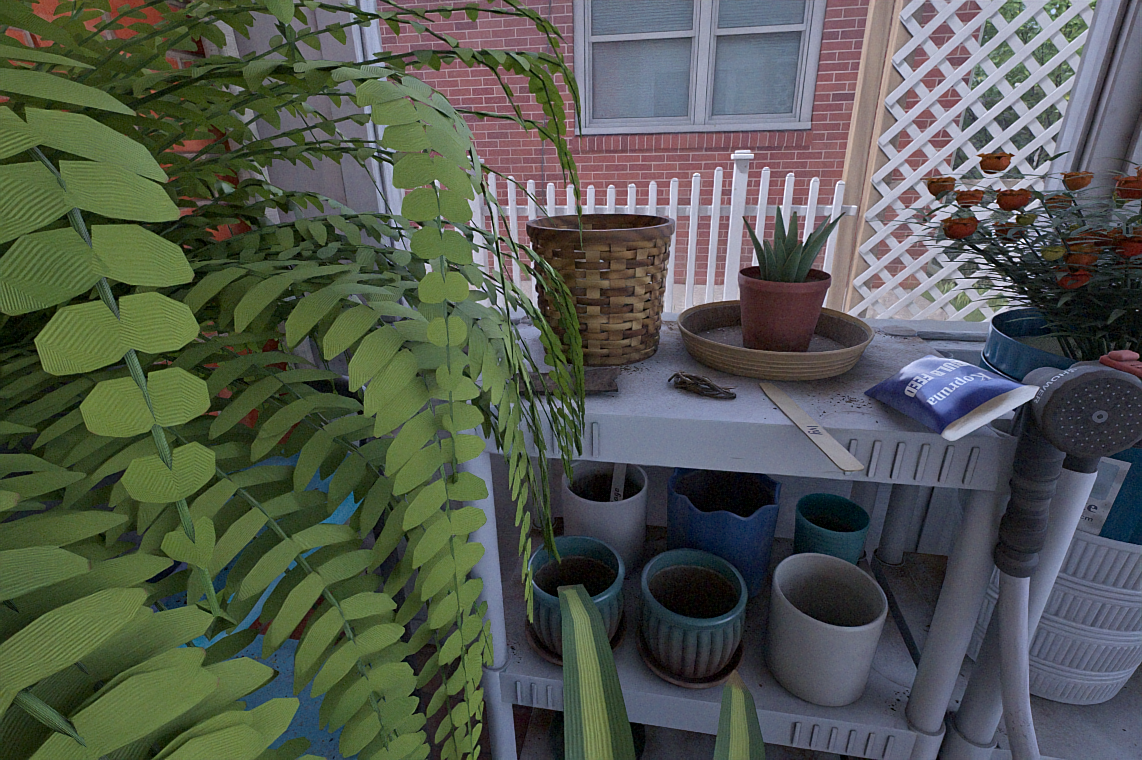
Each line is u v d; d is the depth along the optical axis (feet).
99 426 0.275
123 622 0.401
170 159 1.031
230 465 0.665
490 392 1.191
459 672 0.721
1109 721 2.198
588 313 2.192
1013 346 2.028
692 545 2.735
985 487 1.744
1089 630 2.078
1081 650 2.126
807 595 2.574
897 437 1.732
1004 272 2.028
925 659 2.100
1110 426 1.300
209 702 0.436
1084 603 2.044
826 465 1.810
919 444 1.729
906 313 3.026
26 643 0.366
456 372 0.638
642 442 1.896
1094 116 2.495
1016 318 2.406
